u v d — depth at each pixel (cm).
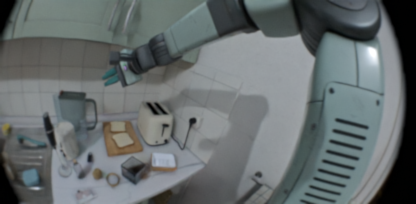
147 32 44.0
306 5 5.0
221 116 60.2
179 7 48.0
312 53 10.1
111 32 33.2
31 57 18.6
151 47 26.5
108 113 70.6
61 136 26.5
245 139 52.3
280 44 41.2
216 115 62.1
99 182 31.7
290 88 39.8
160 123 63.9
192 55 65.9
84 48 44.9
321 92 5.5
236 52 54.9
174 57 25.3
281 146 41.4
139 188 38.6
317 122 5.5
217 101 61.7
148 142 64.8
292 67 38.8
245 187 50.3
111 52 20.3
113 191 31.7
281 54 41.4
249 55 50.8
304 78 35.8
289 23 9.3
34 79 23.9
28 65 18.0
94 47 49.2
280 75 42.3
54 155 25.9
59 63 35.8
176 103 82.7
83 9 21.7
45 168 17.1
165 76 91.5
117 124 67.2
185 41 19.6
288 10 7.6
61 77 39.2
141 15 38.6
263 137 46.9
